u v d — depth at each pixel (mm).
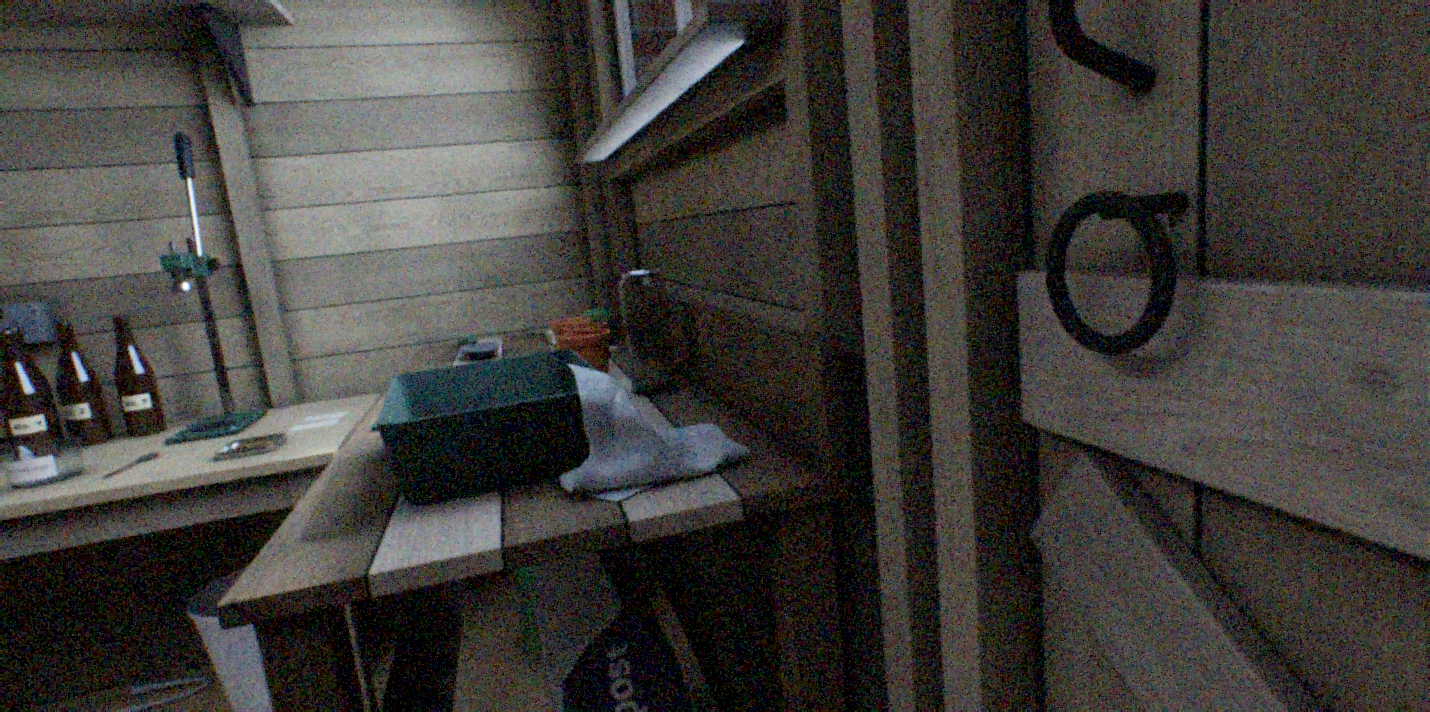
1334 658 323
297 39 1741
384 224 1850
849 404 700
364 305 1862
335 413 1646
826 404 651
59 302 1676
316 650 567
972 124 450
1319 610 326
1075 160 423
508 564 587
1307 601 330
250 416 1649
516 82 1896
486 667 1544
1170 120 361
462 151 1881
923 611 605
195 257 1557
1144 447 377
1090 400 408
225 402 1665
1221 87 334
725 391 961
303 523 679
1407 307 258
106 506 1271
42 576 1739
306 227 1800
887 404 584
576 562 978
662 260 1577
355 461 870
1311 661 333
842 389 696
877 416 604
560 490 702
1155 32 362
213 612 1585
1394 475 270
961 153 451
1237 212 335
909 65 536
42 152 1632
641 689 829
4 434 1681
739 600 1352
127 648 1810
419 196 1865
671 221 1442
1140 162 381
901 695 634
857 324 691
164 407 1763
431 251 1891
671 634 1604
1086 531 427
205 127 1711
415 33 1813
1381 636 303
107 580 1778
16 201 1630
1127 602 404
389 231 1856
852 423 704
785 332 731
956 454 498
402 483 687
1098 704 470
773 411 786
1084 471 422
